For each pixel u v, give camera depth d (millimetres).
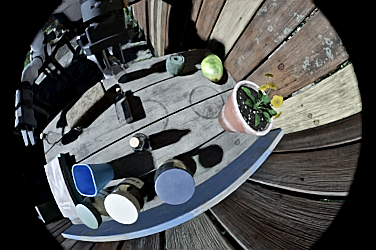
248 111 193
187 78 308
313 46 63
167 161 186
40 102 428
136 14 1088
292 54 130
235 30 235
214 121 291
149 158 237
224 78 339
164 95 281
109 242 92
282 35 122
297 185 85
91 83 981
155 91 278
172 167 152
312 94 124
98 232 95
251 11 141
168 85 290
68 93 859
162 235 135
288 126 230
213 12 242
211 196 166
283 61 165
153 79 286
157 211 180
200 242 93
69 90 870
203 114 290
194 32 402
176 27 492
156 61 304
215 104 305
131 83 270
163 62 307
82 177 126
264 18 128
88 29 76
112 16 87
